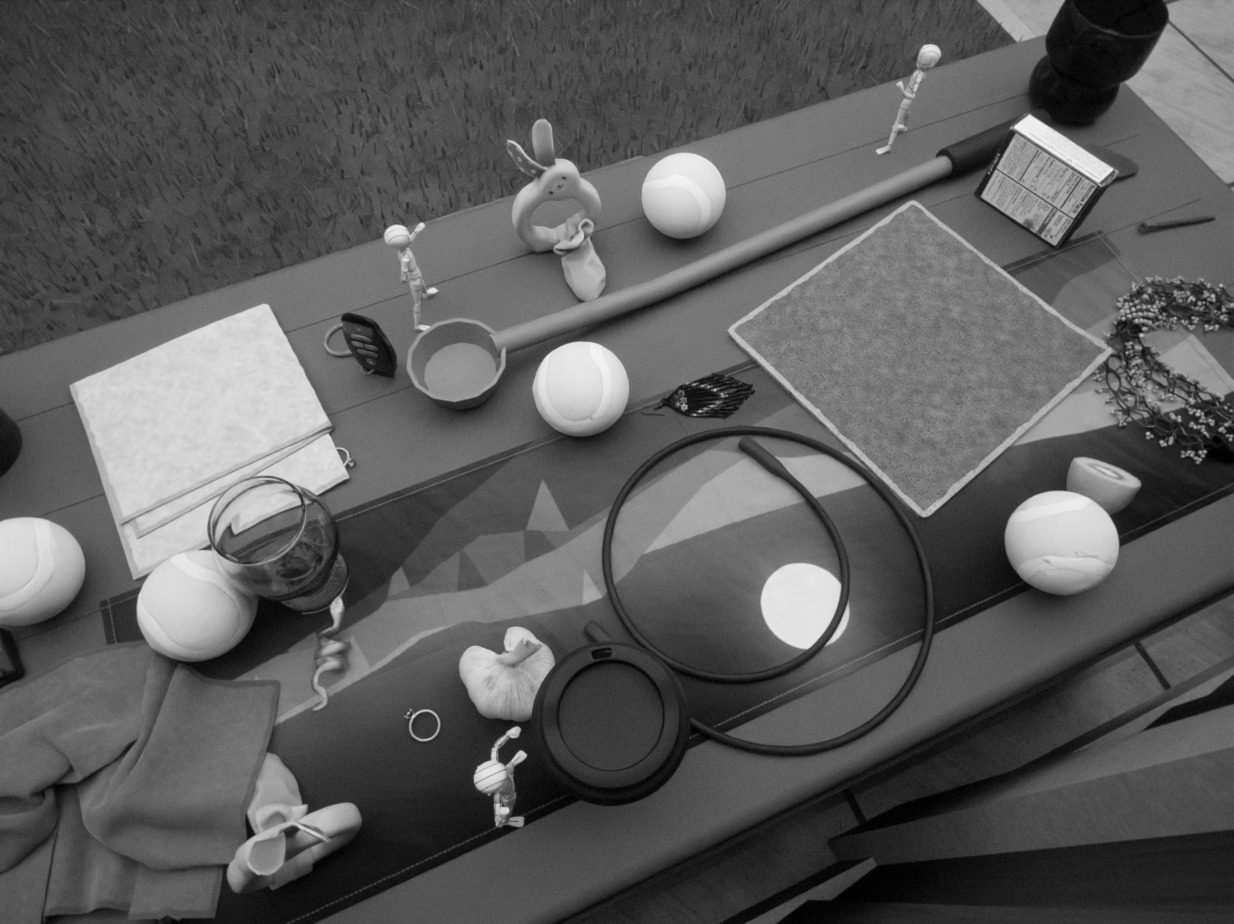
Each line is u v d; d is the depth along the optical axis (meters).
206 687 0.538
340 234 1.458
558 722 0.431
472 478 0.615
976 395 0.650
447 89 1.625
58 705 0.536
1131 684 1.137
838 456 0.624
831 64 1.669
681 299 0.693
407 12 1.724
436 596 0.575
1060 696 1.128
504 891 0.496
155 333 0.667
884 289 0.694
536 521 0.601
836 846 1.015
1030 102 0.807
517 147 0.624
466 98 1.615
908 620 0.574
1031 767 0.708
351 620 0.566
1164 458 0.635
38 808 0.482
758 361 0.662
